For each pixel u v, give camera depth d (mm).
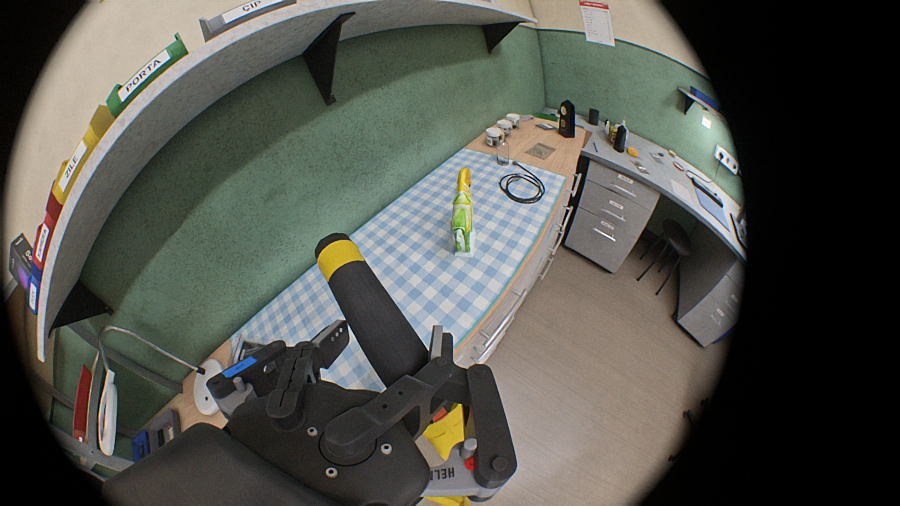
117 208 202
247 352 420
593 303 811
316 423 58
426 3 190
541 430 546
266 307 508
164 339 350
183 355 400
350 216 555
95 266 182
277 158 385
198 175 302
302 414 61
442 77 504
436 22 362
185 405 343
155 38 108
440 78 503
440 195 552
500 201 456
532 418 619
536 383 736
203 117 260
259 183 386
